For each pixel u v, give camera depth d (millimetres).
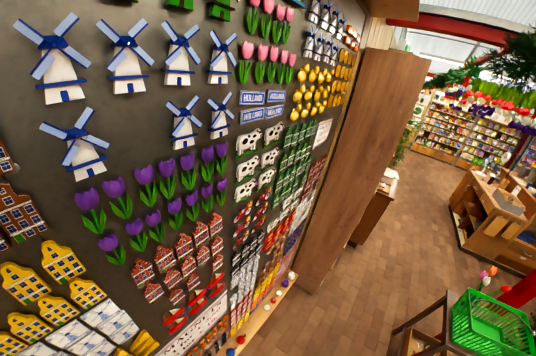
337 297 1735
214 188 366
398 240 2492
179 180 289
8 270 126
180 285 399
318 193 1296
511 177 2314
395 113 866
